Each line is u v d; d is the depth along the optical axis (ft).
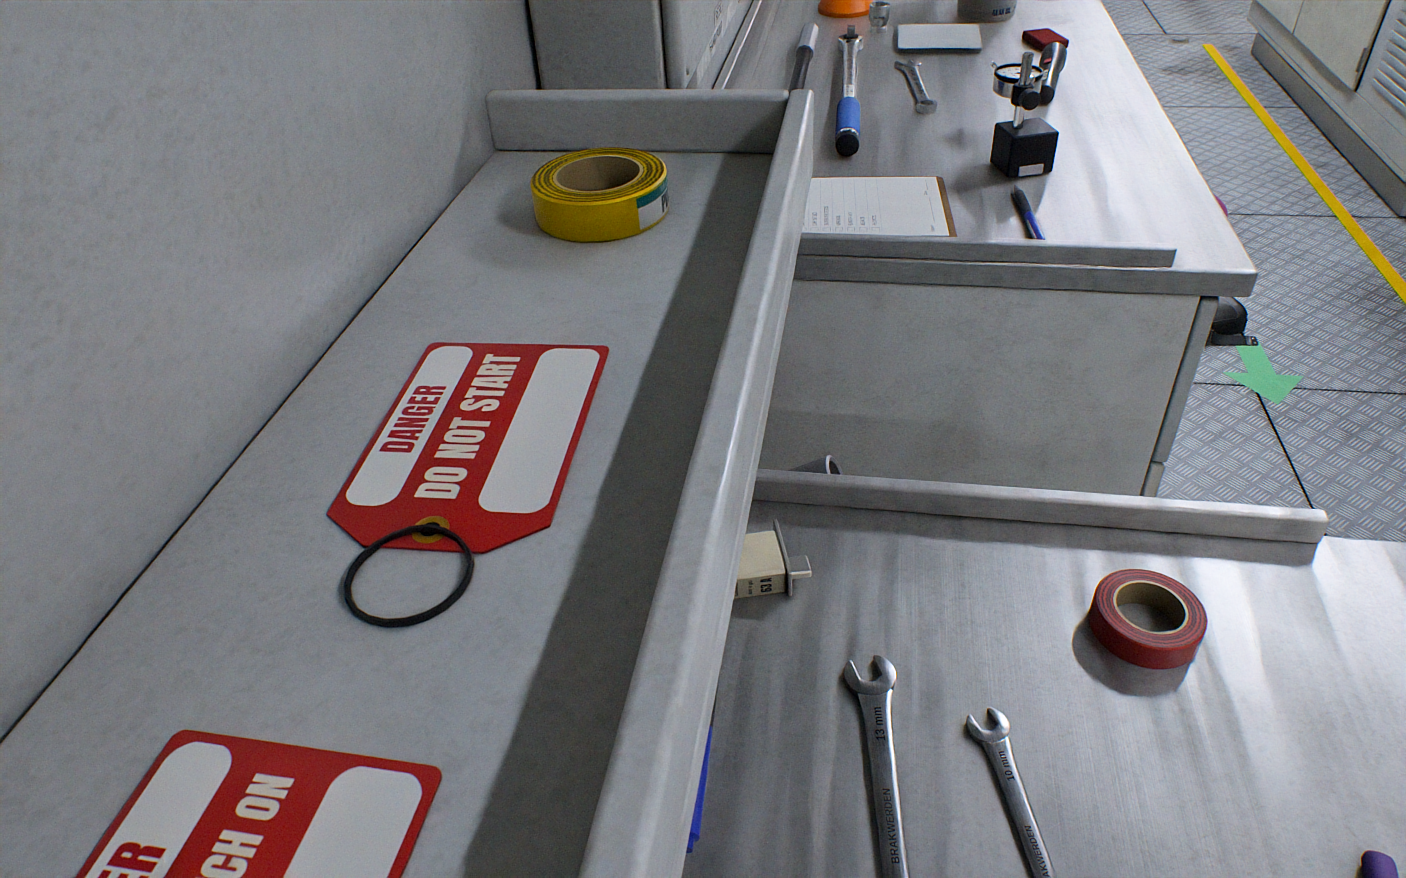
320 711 0.754
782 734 1.720
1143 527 2.048
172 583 0.877
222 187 1.005
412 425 1.038
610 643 0.791
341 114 1.221
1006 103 4.250
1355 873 1.463
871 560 2.041
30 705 0.805
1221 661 1.782
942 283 3.221
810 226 3.377
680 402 1.048
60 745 0.743
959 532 2.090
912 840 1.548
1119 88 4.315
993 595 1.944
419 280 1.307
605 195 1.337
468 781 0.698
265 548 0.906
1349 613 1.850
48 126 0.787
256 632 0.823
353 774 0.702
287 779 0.702
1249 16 12.759
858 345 3.448
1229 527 2.006
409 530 0.901
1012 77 3.809
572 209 1.332
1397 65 9.005
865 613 1.928
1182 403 3.355
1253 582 1.926
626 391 1.071
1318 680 1.736
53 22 0.786
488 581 0.855
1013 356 3.358
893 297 3.302
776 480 2.160
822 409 3.653
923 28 5.074
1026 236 3.266
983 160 3.781
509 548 0.886
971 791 1.609
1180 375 3.291
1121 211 3.369
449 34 1.512
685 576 0.713
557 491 0.939
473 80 1.614
